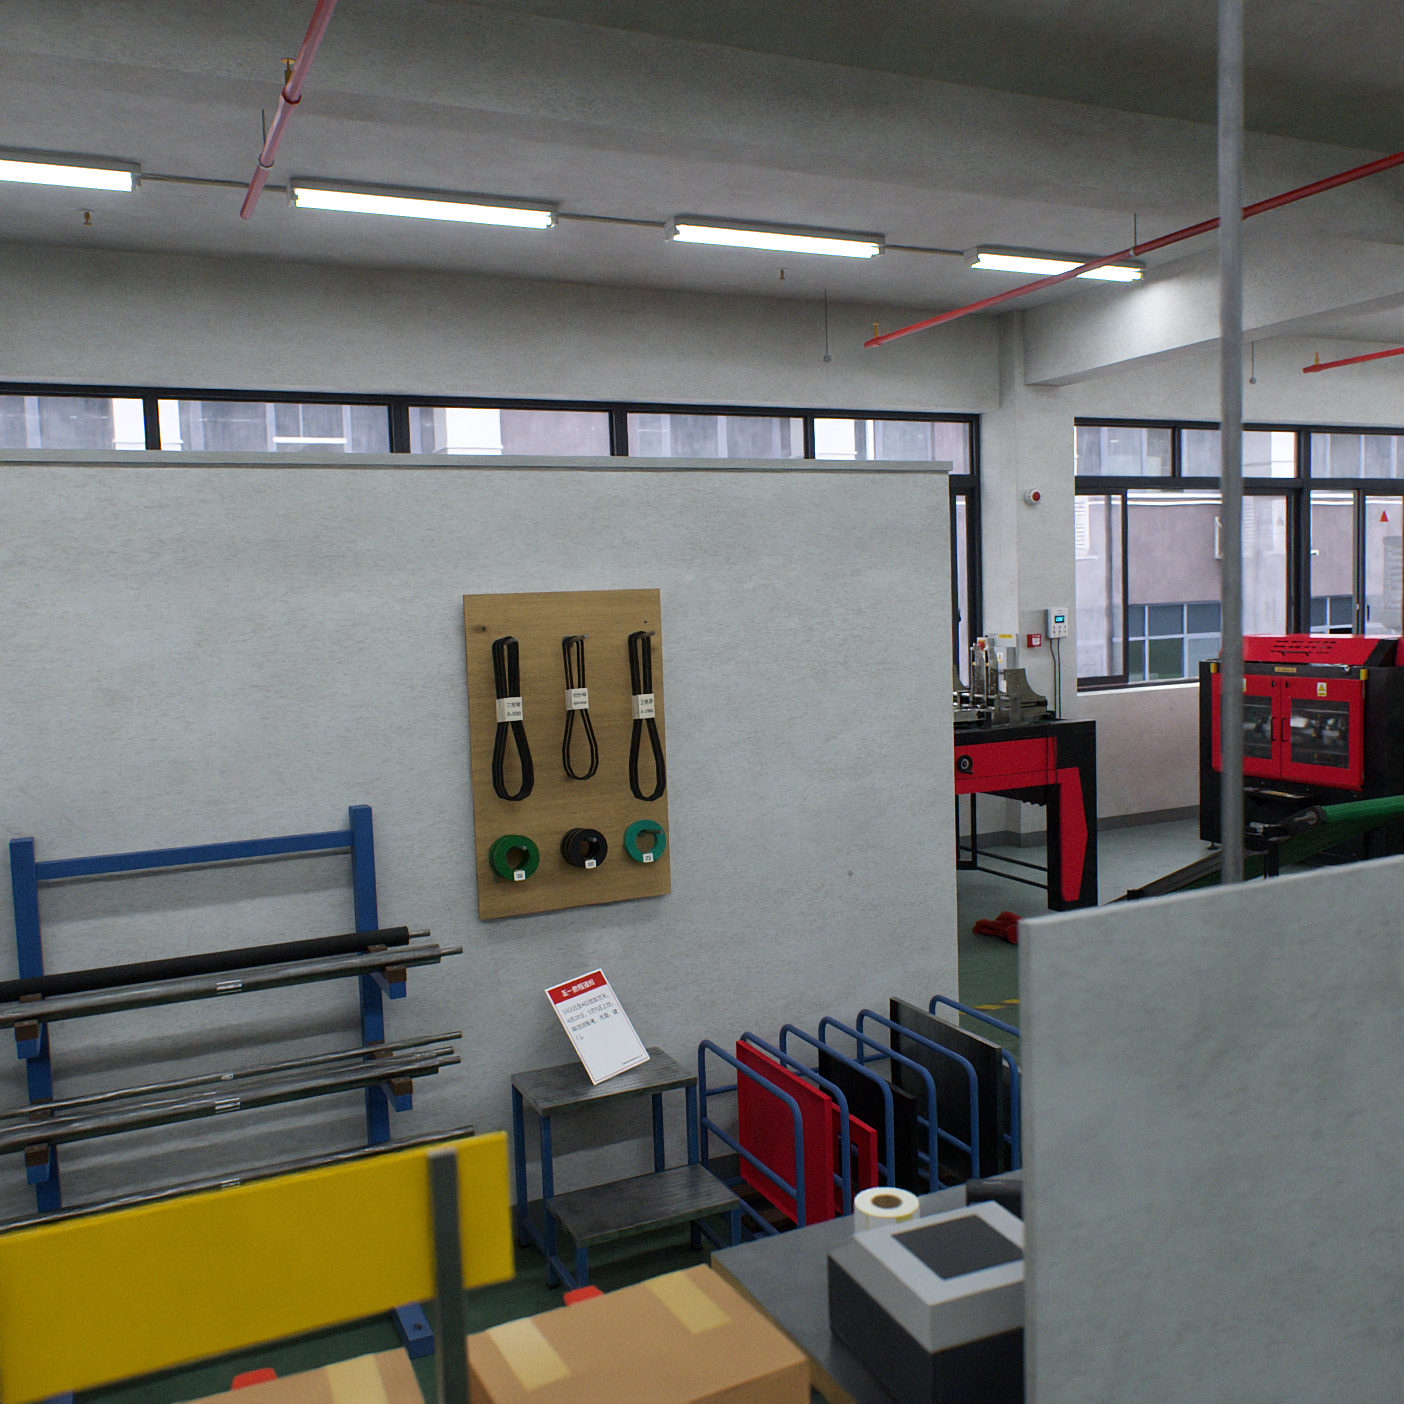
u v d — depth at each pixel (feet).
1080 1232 3.959
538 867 11.992
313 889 11.262
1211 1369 4.232
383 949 10.917
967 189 16.508
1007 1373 4.712
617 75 13.845
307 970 10.130
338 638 11.228
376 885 11.490
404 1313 10.699
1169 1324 4.140
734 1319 4.547
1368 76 15.866
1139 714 31.520
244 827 10.991
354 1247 3.015
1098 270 24.433
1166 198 17.196
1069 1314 3.960
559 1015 11.875
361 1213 3.017
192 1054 10.920
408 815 11.574
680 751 12.662
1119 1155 4.008
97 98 15.173
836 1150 12.203
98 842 10.521
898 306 27.891
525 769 11.671
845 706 13.423
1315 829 15.557
